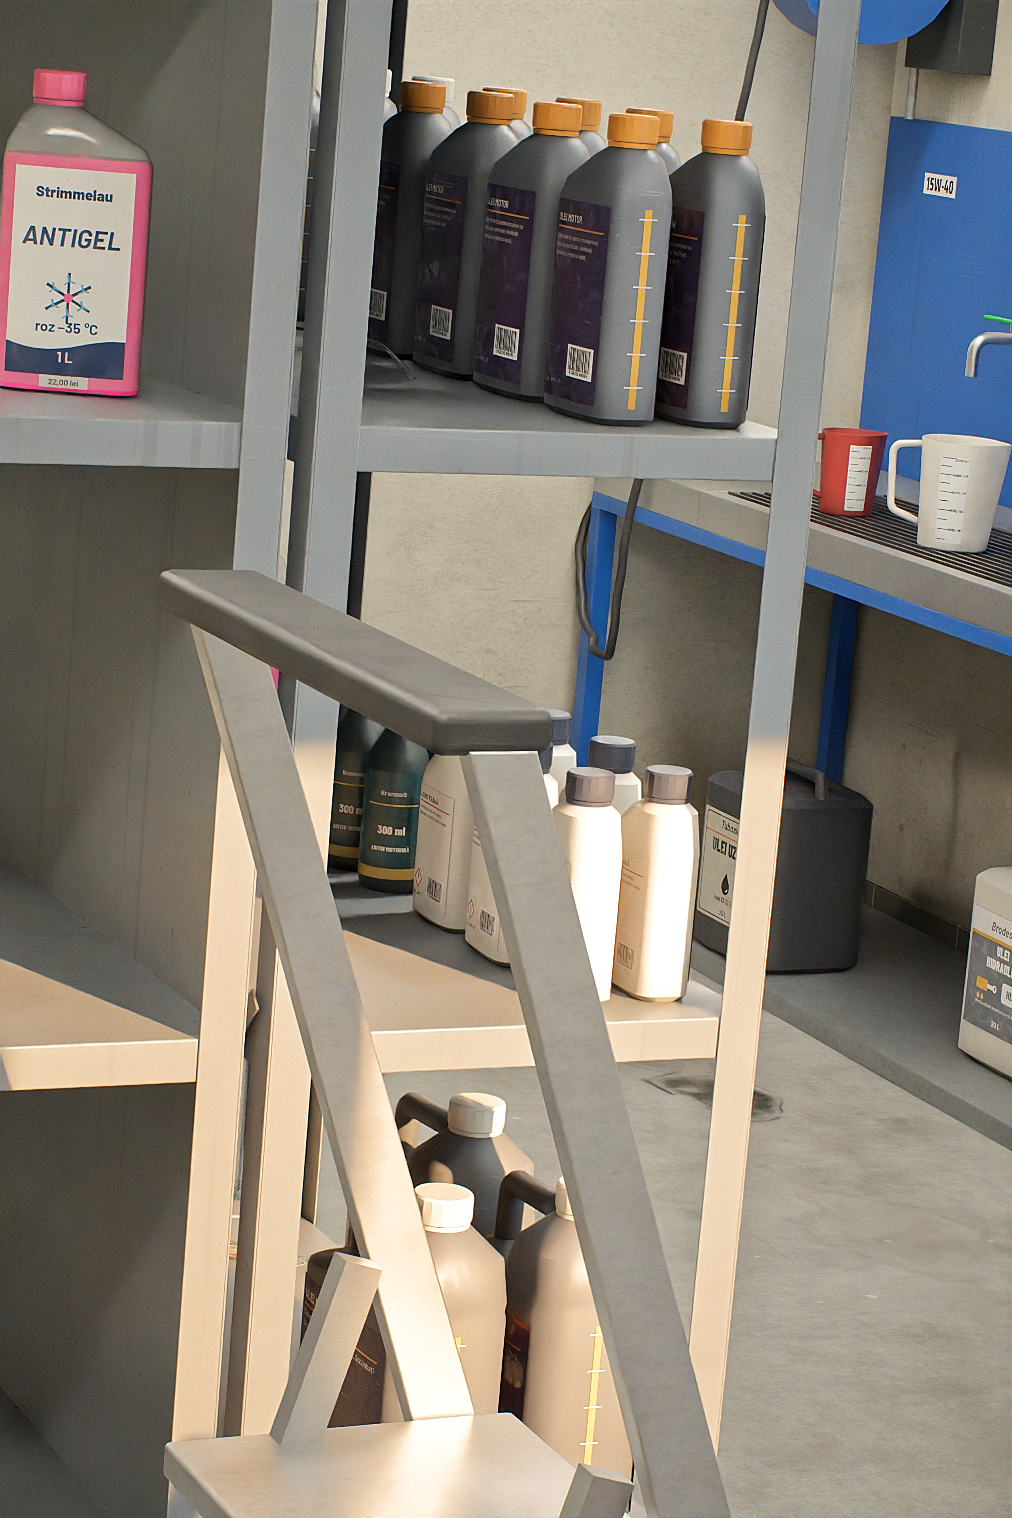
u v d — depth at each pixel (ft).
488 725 6.728
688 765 26.267
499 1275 10.234
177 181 9.892
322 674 7.152
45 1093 10.920
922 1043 22.754
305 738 9.484
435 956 10.532
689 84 25.179
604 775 10.071
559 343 9.950
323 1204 19.319
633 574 25.779
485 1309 10.217
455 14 24.401
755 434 9.904
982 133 24.627
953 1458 16.650
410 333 10.976
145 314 10.117
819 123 9.707
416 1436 8.470
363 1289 8.355
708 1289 10.317
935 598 21.492
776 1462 16.434
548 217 10.090
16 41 11.069
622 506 24.946
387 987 10.173
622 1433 10.472
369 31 9.160
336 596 9.437
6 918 10.550
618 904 10.146
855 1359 17.759
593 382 9.798
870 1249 19.341
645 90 25.058
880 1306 18.509
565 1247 10.335
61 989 9.888
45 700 10.889
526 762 6.775
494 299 10.294
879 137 25.842
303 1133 9.714
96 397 9.500
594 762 10.517
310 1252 12.713
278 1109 9.671
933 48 24.840
